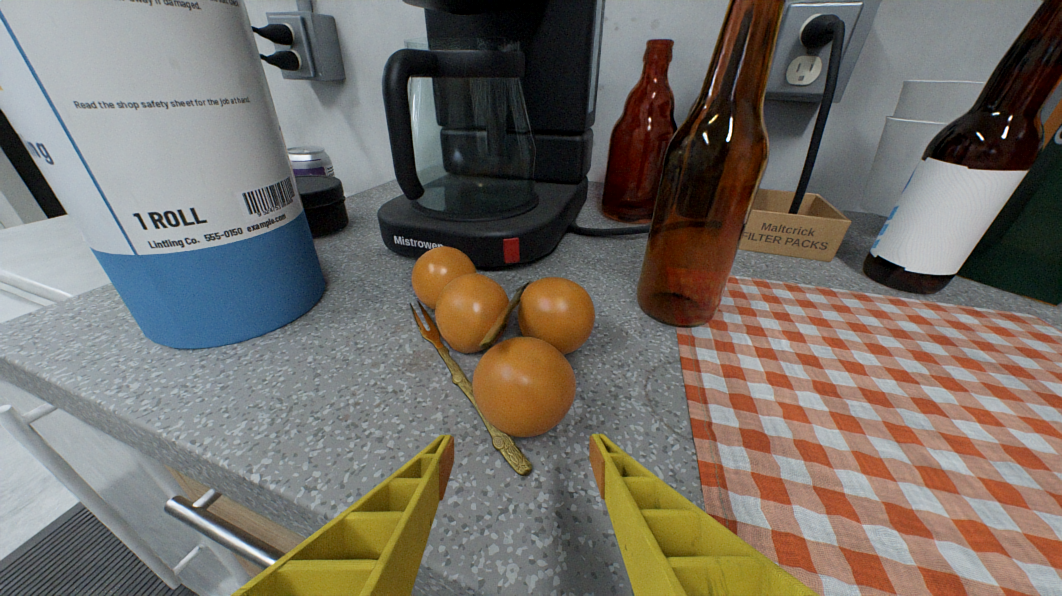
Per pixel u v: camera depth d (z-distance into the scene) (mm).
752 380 229
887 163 391
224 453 180
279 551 242
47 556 919
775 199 453
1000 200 281
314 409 204
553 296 222
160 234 204
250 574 502
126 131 180
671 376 233
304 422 197
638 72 551
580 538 151
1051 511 163
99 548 937
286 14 646
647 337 267
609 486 106
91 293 300
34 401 449
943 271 312
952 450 189
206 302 230
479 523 155
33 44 157
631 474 109
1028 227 312
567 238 420
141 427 195
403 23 638
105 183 187
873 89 470
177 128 189
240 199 221
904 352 256
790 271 362
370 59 690
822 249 377
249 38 217
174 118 187
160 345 247
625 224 463
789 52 433
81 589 864
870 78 466
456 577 139
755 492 168
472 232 322
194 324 234
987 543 151
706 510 160
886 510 162
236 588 580
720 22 492
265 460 177
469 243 326
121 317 273
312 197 380
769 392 221
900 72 455
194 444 184
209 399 209
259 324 253
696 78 529
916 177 310
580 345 231
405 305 295
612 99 579
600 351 252
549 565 142
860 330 277
